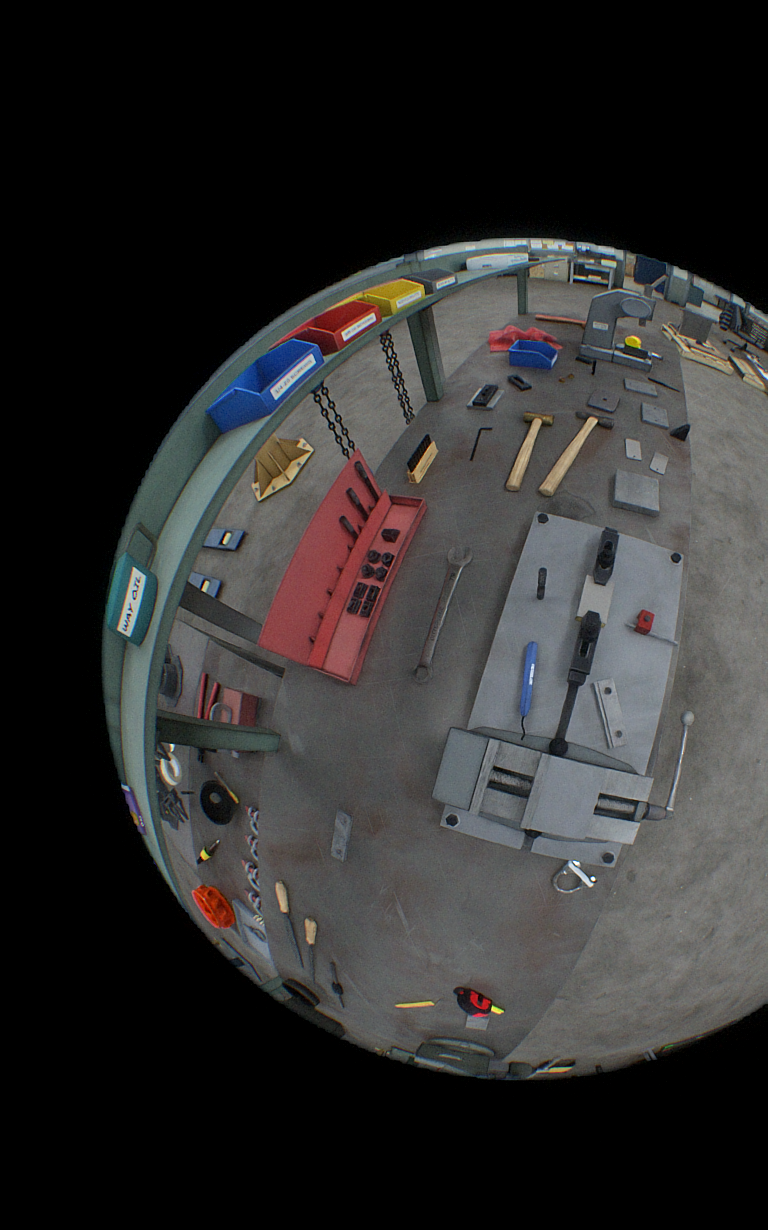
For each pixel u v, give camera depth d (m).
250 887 0.633
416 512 0.675
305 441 1.919
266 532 1.760
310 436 1.962
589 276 2.859
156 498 0.154
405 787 0.595
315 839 0.566
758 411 2.072
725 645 1.573
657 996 1.121
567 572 0.630
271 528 1.764
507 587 0.673
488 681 0.590
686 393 2.039
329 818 0.578
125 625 0.121
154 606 0.171
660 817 0.496
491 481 0.730
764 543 1.708
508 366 0.853
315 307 0.176
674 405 0.814
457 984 0.490
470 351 2.164
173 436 0.111
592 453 0.750
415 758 0.607
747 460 1.871
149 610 0.162
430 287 0.276
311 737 0.613
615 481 0.707
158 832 0.124
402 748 0.611
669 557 0.636
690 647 1.572
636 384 0.819
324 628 0.613
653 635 0.596
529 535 0.647
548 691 0.586
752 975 1.056
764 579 1.654
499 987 0.490
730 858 1.339
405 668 0.642
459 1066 0.250
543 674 0.592
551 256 2.237
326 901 0.532
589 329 0.756
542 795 0.472
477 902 0.546
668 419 0.794
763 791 1.409
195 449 0.190
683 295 2.651
